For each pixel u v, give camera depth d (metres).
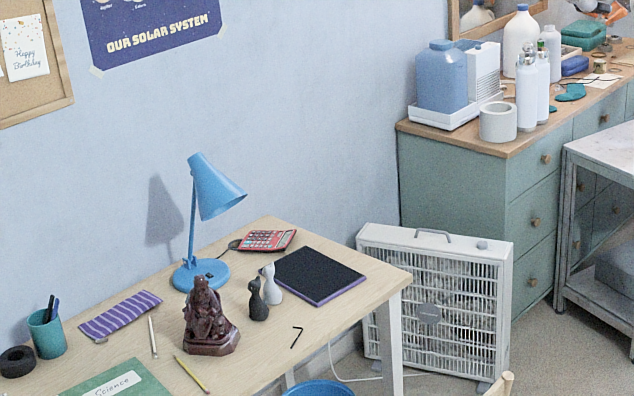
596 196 3.102
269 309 1.944
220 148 2.224
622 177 2.519
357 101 2.604
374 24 2.563
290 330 1.857
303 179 2.513
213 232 2.290
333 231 2.694
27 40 1.709
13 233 1.822
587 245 3.172
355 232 2.785
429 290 2.642
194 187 1.935
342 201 2.686
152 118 2.026
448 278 2.548
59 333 1.824
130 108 1.969
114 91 1.922
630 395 2.586
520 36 2.984
